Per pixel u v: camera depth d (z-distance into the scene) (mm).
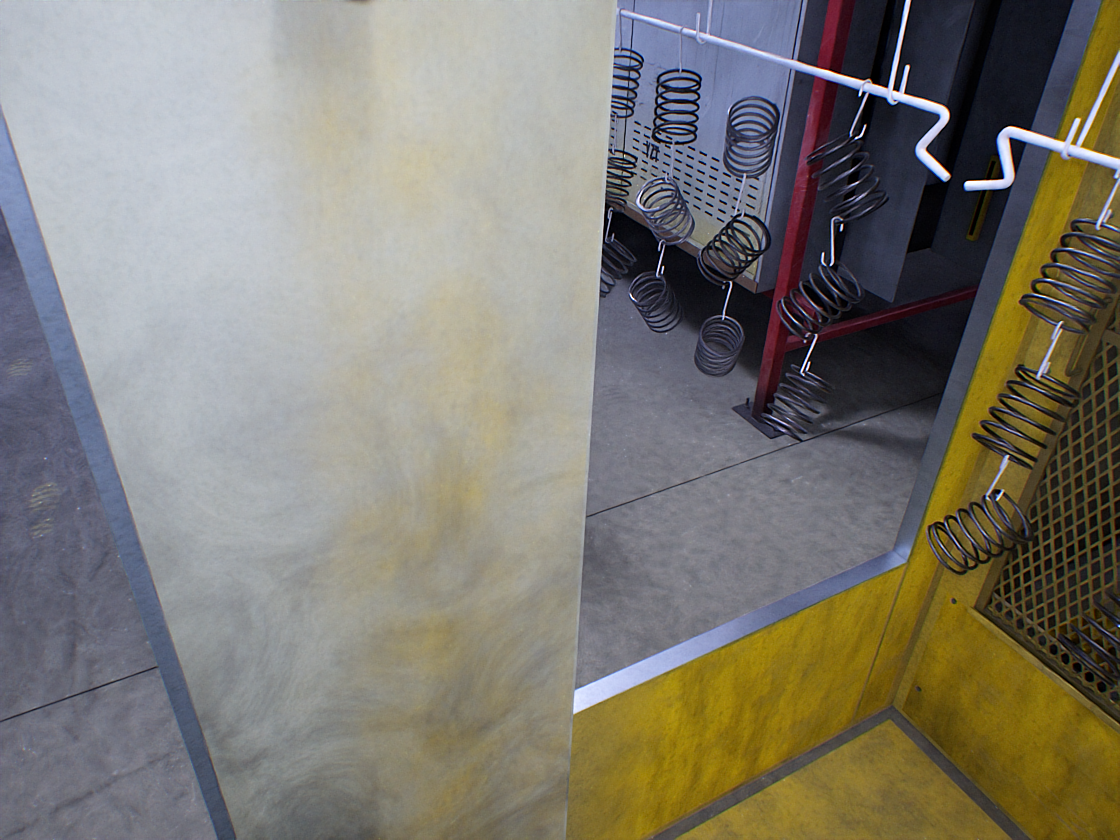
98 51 680
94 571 2552
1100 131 1402
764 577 2611
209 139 752
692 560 2663
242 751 1154
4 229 4641
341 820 1336
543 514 1209
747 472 3042
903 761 2097
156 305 802
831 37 2526
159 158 740
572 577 1313
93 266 758
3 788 1974
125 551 866
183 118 734
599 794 1703
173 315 814
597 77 906
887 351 3797
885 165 3042
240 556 992
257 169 785
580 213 983
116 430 844
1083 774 1776
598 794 1701
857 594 1813
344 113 798
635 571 2617
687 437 3209
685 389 3488
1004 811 1991
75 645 2322
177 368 842
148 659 2290
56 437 3098
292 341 888
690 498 2913
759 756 1986
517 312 1010
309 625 1098
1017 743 1907
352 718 1229
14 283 4108
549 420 1123
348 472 1007
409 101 822
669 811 1898
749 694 1801
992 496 1140
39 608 2427
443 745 1368
